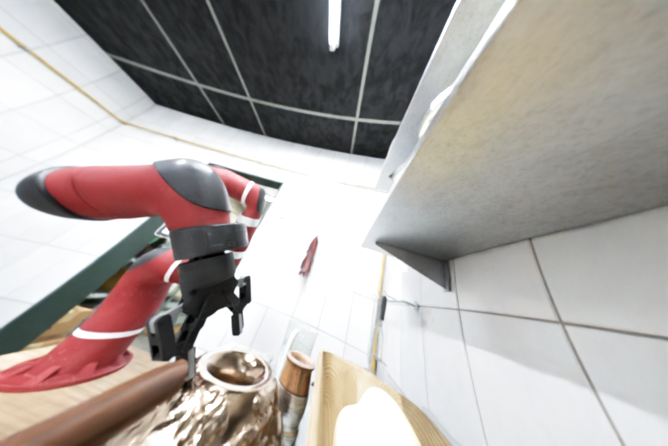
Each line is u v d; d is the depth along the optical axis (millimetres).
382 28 1162
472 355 449
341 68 1355
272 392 303
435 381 552
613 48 184
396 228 506
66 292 1406
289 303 1199
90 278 1465
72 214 275
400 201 394
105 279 1530
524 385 357
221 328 1166
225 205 310
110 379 616
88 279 1459
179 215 271
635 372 273
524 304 371
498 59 193
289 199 1663
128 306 657
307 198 1657
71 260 1473
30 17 1856
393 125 1550
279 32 1343
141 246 1634
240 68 1638
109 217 291
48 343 1548
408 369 698
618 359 282
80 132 2073
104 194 267
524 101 213
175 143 2124
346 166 1846
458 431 470
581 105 211
